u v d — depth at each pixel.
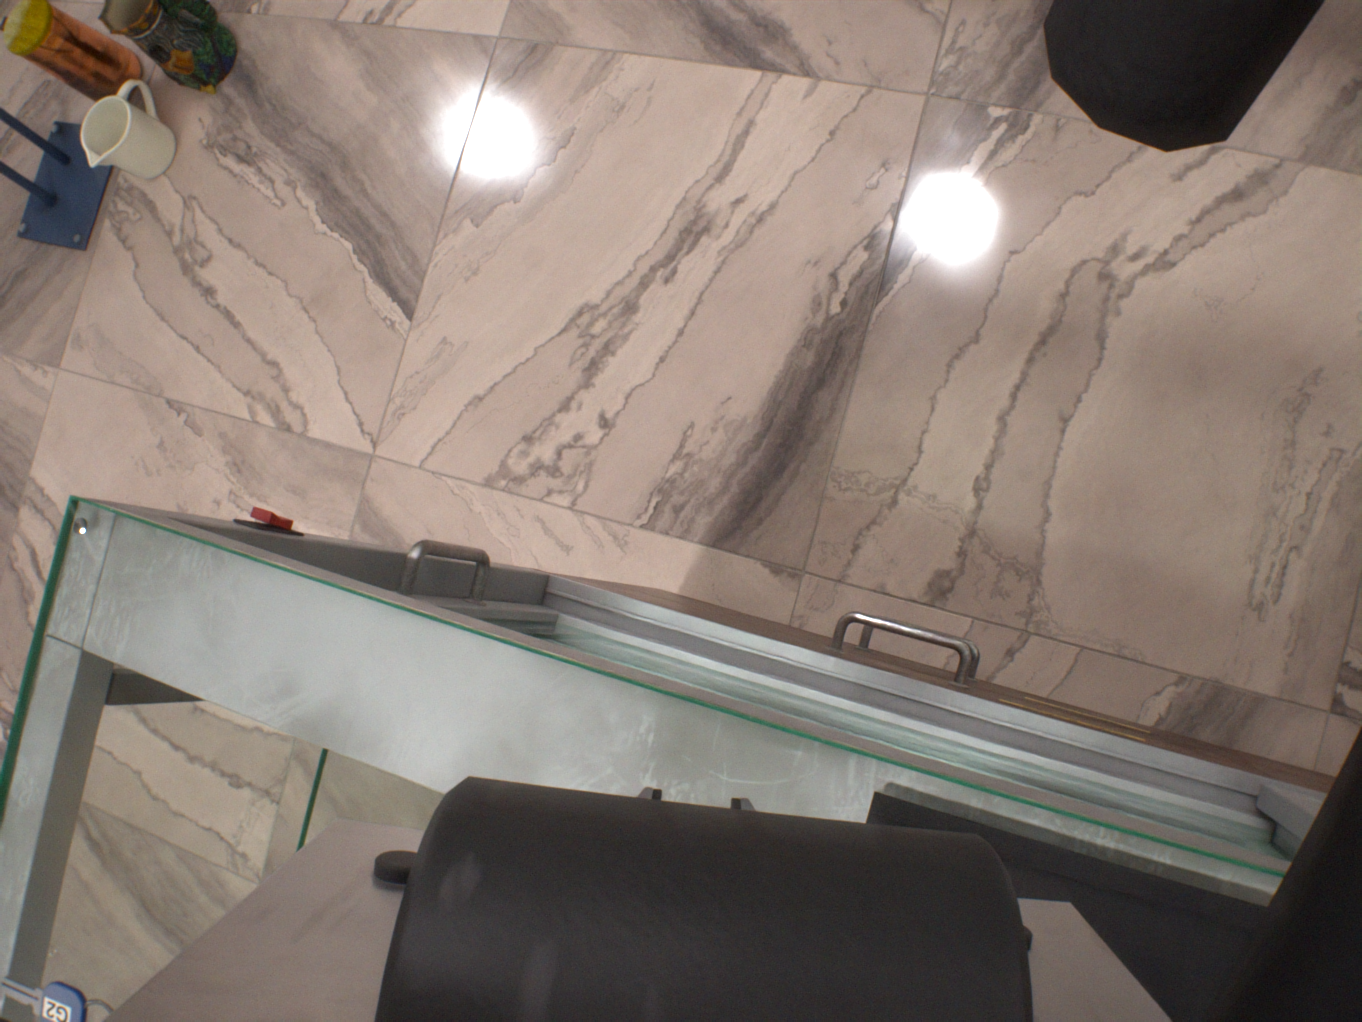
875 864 0.090
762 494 1.403
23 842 0.507
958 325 1.363
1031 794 0.402
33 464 1.729
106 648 0.505
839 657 0.931
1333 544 1.219
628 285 1.484
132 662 0.500
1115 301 1.315
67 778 0.517
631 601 0.967
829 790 0.410
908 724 0.863
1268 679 1.221
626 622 0.966
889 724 0.866
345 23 1.664
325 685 0.471
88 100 1.793
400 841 0.134
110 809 1.613
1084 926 0.129
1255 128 1.292
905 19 1.426
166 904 1.569
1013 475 1.325
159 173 1.716
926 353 1.369
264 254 1.650
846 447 1.382
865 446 1.376
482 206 1.558
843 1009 0.079
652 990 0.079
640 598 1.025
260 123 1.683
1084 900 0.375
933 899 0.086
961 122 1.390
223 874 1.548
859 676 0.909
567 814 0.092
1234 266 1.282
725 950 0.081
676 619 0.955
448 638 0.458
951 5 1.412
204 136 1.711
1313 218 1.263
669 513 1.433
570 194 1.523
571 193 1.523
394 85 1.624
